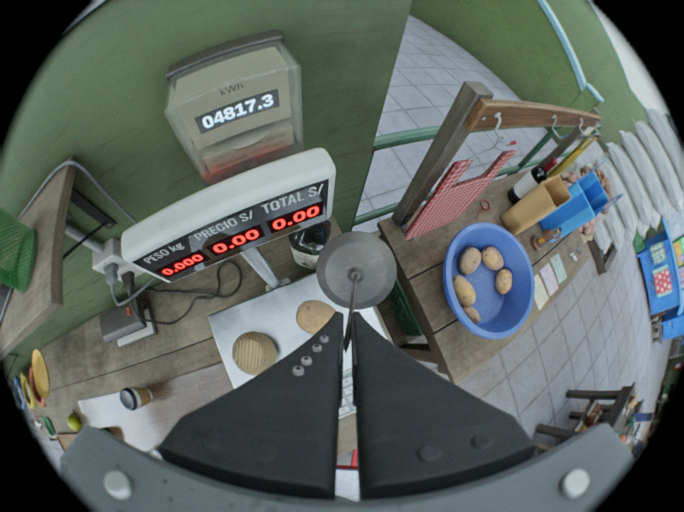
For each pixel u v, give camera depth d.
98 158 0.199
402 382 0.063
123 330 0.477
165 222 0.187
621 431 0.502
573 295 1.651
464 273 0.745
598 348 1.499
